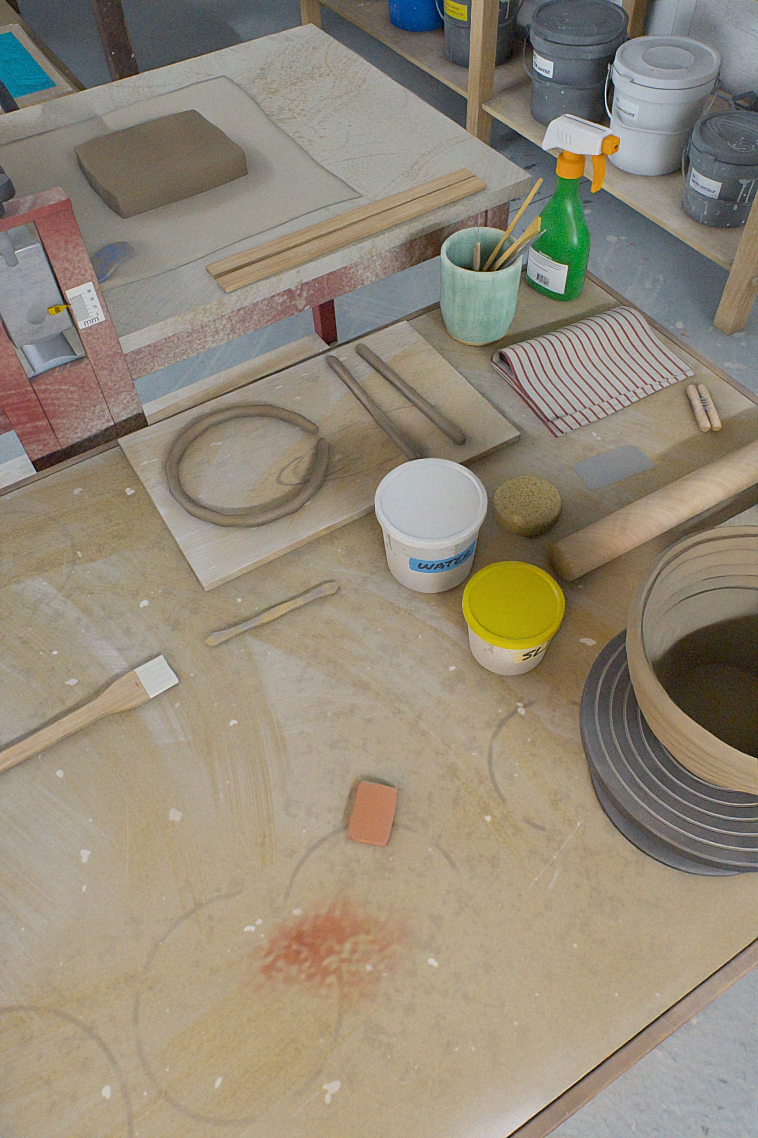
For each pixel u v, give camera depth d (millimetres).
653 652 641
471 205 1161
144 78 1405
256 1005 649
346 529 923
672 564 614
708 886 689
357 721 787
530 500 902
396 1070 620
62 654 841
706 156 2137
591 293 1153
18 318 909
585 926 674
